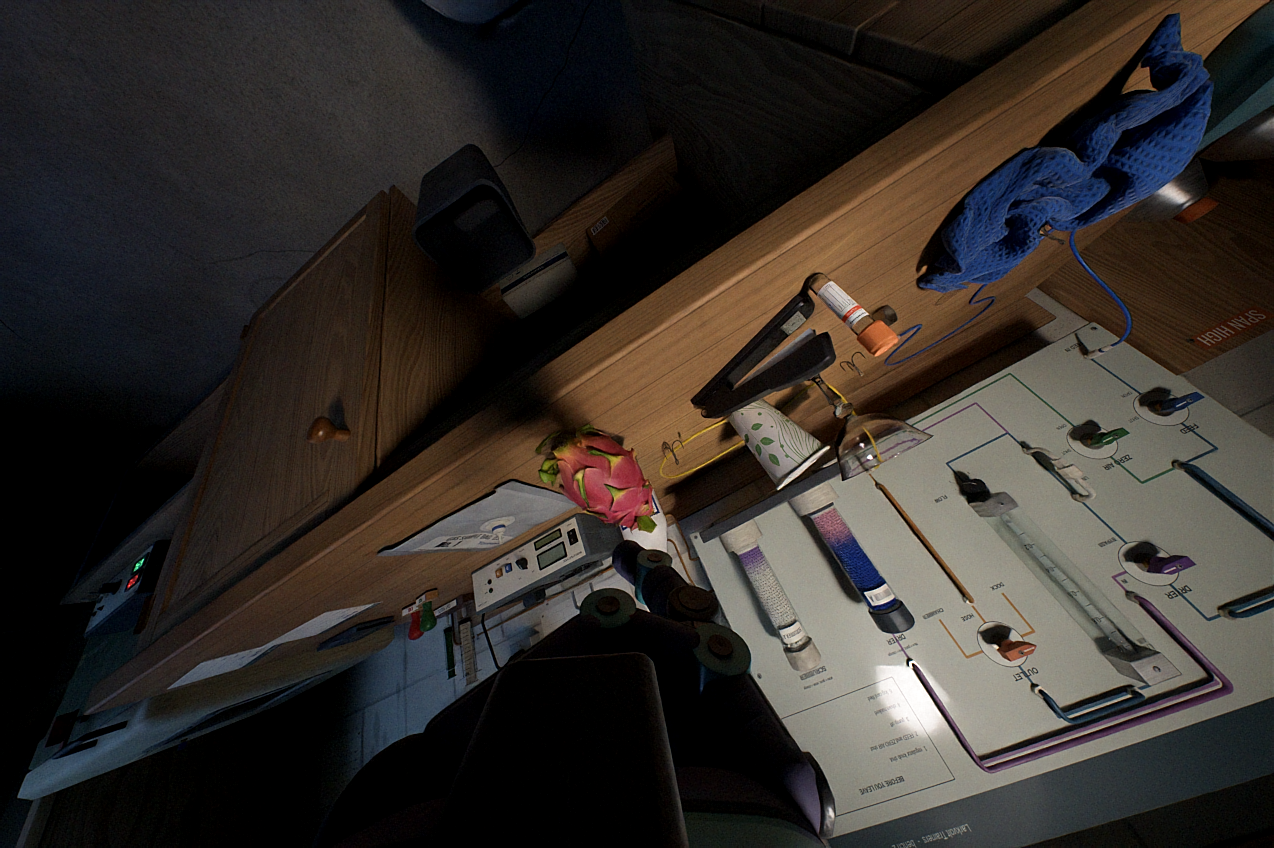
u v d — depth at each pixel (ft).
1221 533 1.072
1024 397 1.418
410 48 1.660
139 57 1.345
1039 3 0.602
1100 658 1.089
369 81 1.693
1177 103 0.541
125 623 1.633
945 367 1.837
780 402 1.463
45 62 1.258
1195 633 1.025
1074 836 1.174
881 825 1.158
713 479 2.148
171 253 1.898
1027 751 1.084
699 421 1.198
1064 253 1.397
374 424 1.111
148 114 1.472
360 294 1.464
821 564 1.511
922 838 1.109
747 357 0.840
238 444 1.497
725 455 1.956
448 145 2.057
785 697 1.396
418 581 1.423
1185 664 1.013
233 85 1.514
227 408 1.712
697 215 2.490
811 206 0.580
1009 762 1.068
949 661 1.236
